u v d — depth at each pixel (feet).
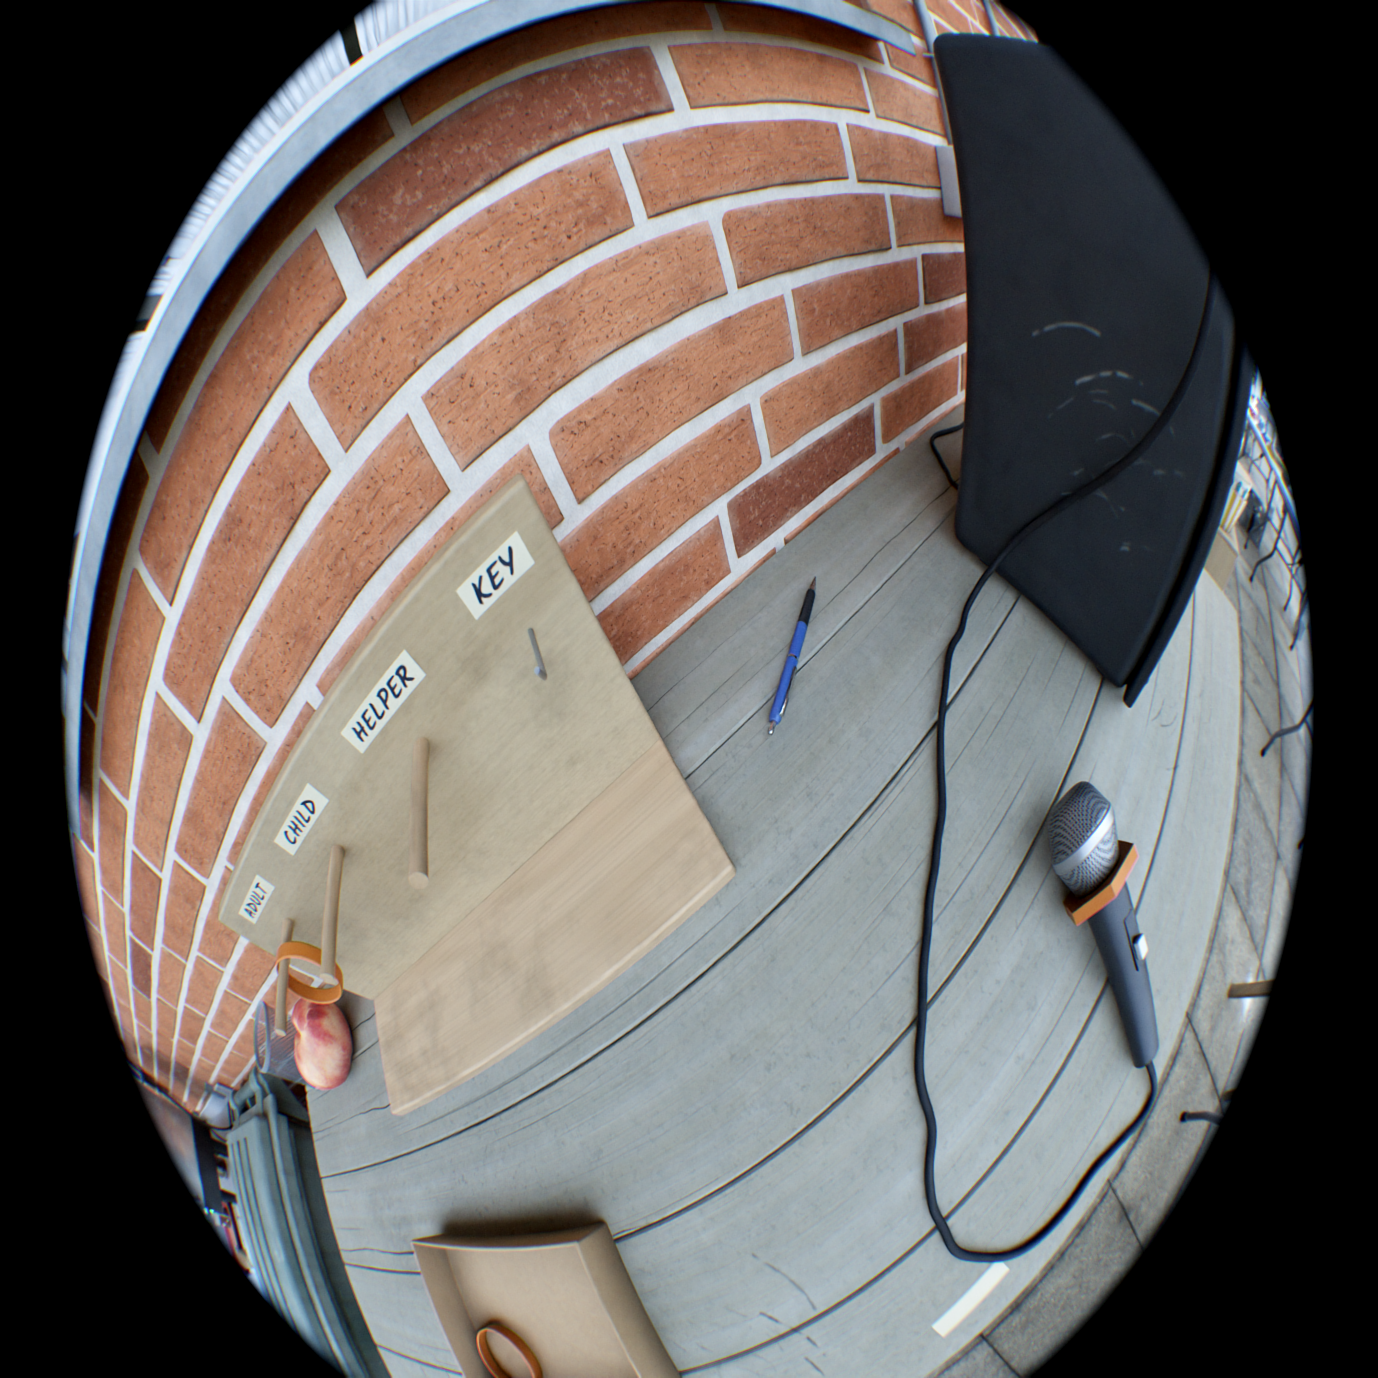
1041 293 0.377
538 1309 0.392
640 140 0.469
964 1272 0.246
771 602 1.208
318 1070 0.661
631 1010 0.781
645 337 0.764
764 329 0.879
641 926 0.819
